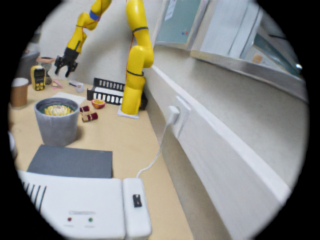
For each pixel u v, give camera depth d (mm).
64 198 213
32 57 647
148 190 371
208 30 358
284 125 166
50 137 360
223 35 374
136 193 270
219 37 375
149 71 729
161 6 781
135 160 454
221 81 293
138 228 212
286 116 164
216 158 220
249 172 162
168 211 333
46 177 231
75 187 238
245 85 235
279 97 176
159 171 445
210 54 295
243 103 235
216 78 310
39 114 318
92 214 209
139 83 623
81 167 327
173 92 410
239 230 154
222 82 290
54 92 668
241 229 152
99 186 258
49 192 210
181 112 331
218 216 243
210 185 221
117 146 485
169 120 338
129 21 563
